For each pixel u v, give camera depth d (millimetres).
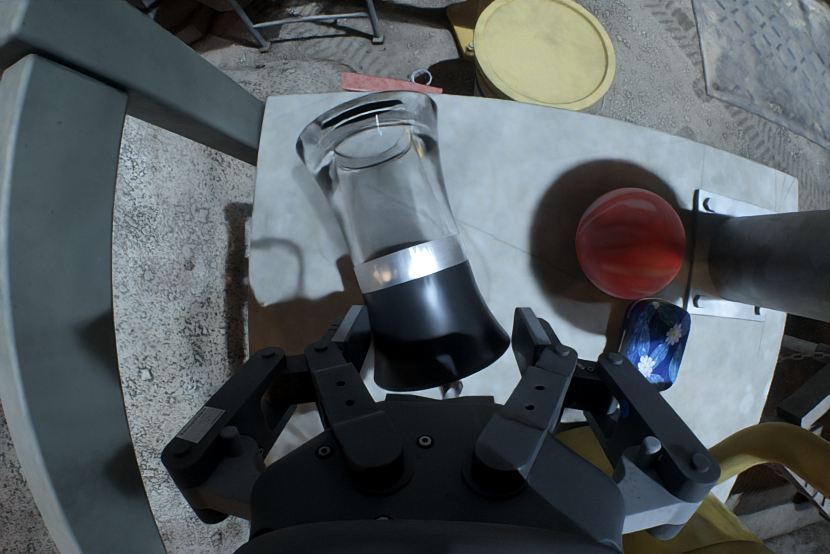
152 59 100
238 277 759
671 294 188
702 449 62
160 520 633
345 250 202
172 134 566
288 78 813
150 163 540
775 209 171
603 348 196
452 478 65
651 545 97
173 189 589
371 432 68
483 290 198
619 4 840
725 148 872
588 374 104
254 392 92
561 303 195
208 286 691
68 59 64
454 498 60
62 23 56
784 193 168
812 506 991
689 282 183
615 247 140
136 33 87
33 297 73
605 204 147
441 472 67
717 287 177
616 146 180
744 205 170
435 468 68
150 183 548
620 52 870
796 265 107
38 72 57
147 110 120
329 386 87
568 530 51
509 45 580
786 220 119
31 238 70
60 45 58
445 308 138
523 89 591
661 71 862
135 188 527
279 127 196
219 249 709
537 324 132
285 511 56
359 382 89
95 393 101
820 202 834
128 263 532
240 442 77
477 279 198
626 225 136
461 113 186
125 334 535
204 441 71
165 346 604
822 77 737
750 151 858
